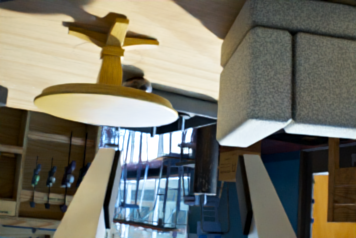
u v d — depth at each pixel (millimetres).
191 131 4190
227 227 5916
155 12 317
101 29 353
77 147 3050
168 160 6355
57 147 2981
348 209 2055
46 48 404
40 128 2942
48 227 2644
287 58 262
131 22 337
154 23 336
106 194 148
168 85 504
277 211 144
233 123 289
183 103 532
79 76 489
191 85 498
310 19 269
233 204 5880
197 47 381
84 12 322
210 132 1436
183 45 378
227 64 327
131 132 4472
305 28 270
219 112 342
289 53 264
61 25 348
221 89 342
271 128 270
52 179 2596
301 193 4791
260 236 134
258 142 4561
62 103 327
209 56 401
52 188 2924
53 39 380
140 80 459
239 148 5055
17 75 498
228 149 5188
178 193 6675
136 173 9005
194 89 513
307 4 271
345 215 2065
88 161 2930
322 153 4692
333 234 4380
